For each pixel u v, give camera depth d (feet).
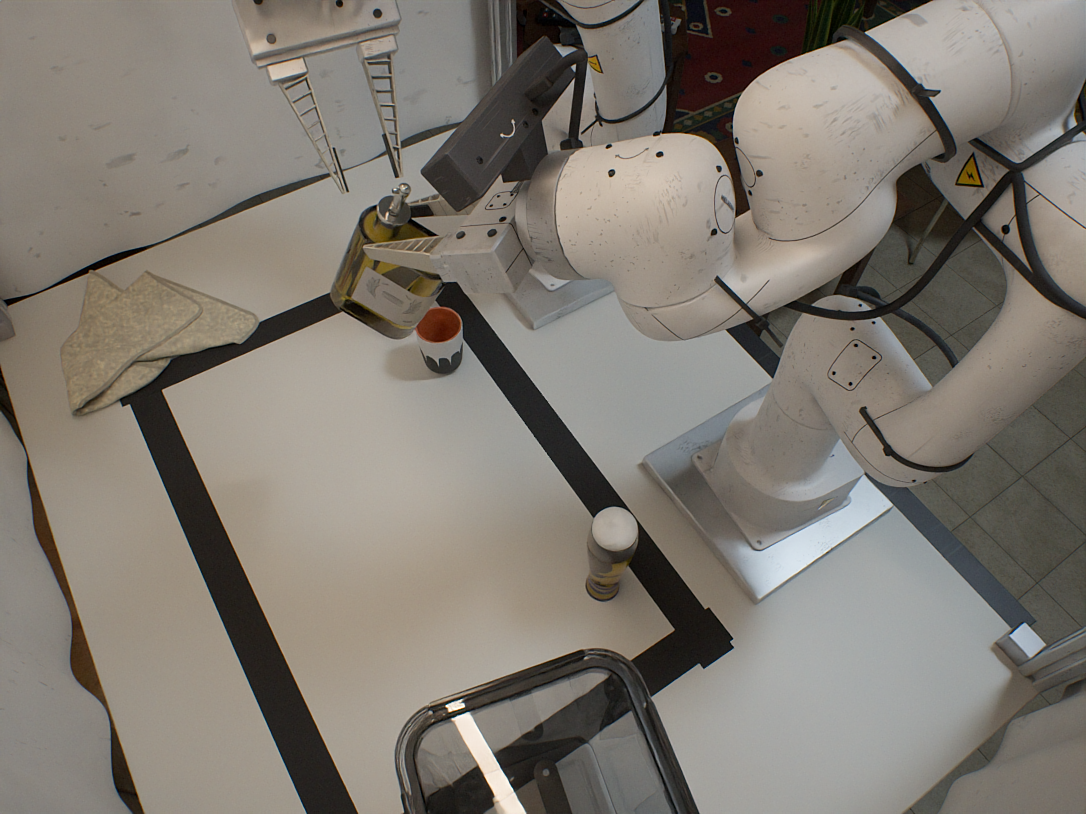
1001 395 1.621
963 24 1.292
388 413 3.031
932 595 2.652
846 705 2.452
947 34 1.293
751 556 2.665
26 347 3.187
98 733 2.301
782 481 2.536
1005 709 2.446
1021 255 1.485
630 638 2.564
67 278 6.249
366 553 2.715
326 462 2.910
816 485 2.540
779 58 9.353
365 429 2.990
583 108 2.604
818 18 4.897
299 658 2.514
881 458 1.903
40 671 2.126
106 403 3.014
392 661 2.514
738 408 2.995
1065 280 1.417
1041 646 2.469
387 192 3.711
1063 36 1.280
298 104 3.439
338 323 3.272
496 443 2.963
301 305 3.322
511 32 3.619
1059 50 1.289
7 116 2.811
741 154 1.422
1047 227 1.430
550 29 6.865
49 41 2.686
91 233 3.342
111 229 3.375
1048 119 1.454
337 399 3.064
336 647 2.536
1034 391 1.618
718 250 1.399
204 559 2.694
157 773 2.318
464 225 1.597
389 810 2.276
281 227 3.577
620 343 3.231
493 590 2.648
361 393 3.081
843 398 1.994
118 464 2.894
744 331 3.286
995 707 2.450
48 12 2.620
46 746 2.007
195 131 3.269
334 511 2.801
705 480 2.823
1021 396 1.625
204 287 3.374
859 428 1.954
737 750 2.377
